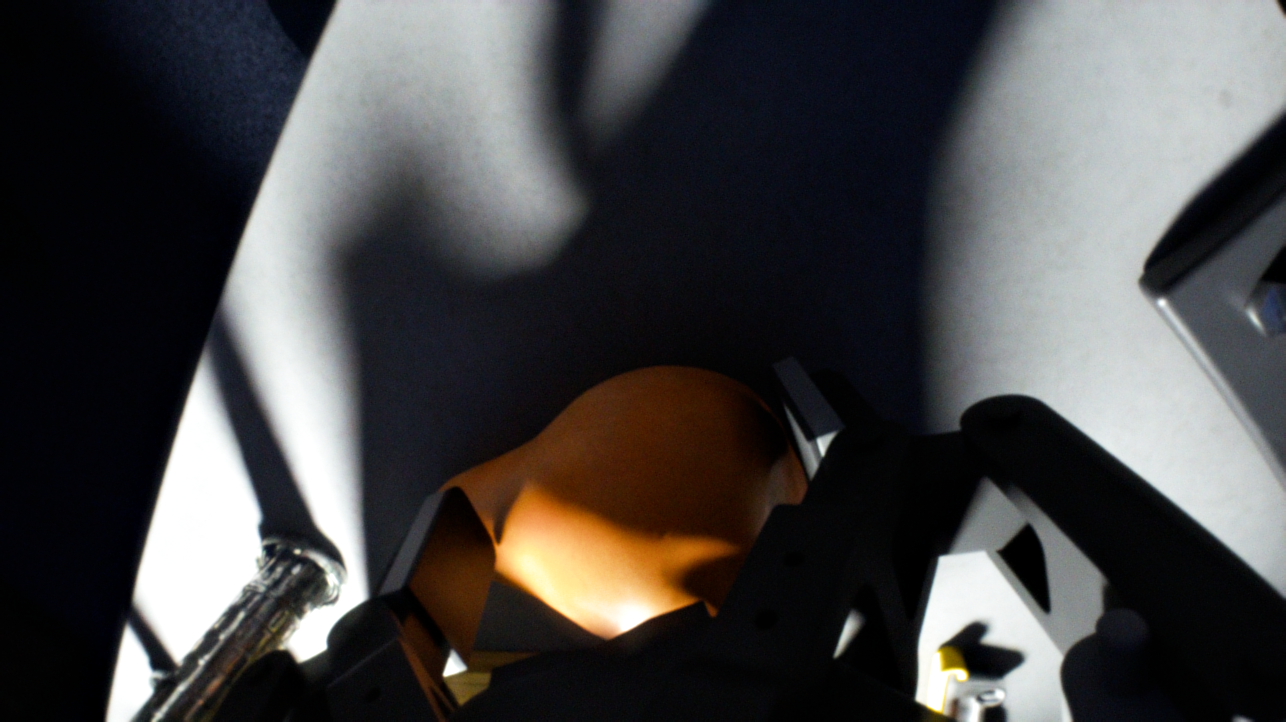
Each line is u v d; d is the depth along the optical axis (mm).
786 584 69
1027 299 143
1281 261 114
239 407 210
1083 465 72
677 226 149
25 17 903
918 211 137
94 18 892
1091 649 60
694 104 134
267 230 170
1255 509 160
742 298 156
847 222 142
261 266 177
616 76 134
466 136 147
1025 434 82
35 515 1753
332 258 171
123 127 991
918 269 144
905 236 141
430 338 180
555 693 77
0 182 1087
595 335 169
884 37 121
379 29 137
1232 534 165
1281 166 110
